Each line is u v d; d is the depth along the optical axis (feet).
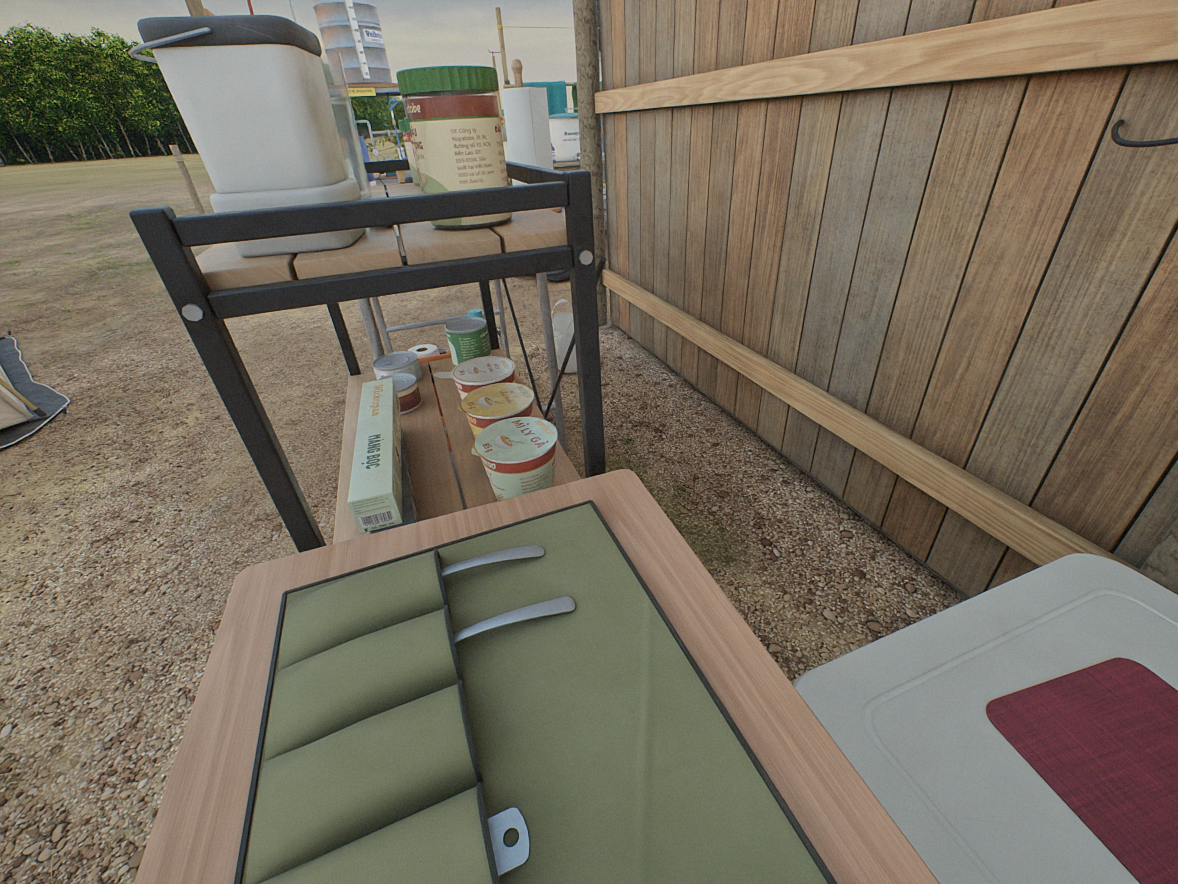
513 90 3.356
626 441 5.565
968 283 3.022
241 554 4.380
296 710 1.002
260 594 1.328
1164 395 2.325
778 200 4.331
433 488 2.378
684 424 5.861
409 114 1.448
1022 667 1.775
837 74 3.389
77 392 7.495
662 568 1.336
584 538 1.427
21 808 2.765
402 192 2.651
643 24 5.654
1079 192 2.461
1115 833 1.360
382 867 0.752
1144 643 1.830
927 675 1.763
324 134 1.331
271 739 0.981
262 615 1.269
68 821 2.700
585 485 1.657
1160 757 1.509
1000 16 2.573
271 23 1.131
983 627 1.917
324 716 0.990
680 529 4.374
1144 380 2.378
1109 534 2.650
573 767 0.922
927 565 3.879
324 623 1.161
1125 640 1.843
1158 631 1.867
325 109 1.365
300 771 0.889
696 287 5.891
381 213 1.257
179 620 3.805
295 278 1.341
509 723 0.995
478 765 0.900
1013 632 1.889
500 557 1.333
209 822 0.888
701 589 1.270
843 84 3.365
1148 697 1.660
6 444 6.169
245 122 1.216
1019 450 2.971
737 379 5.545
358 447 2.118
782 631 3.468
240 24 1.117
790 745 0.948
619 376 7.044
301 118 1.240
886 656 1.836
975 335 3.054
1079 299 2.538
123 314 10.900
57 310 11.439
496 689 1.057
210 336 1.243
